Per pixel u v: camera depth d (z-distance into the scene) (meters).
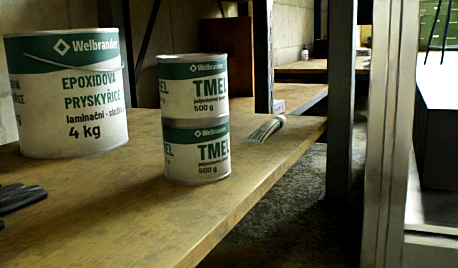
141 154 0.638
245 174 0.529
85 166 0.589
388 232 0.408
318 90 1.591
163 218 0.411
